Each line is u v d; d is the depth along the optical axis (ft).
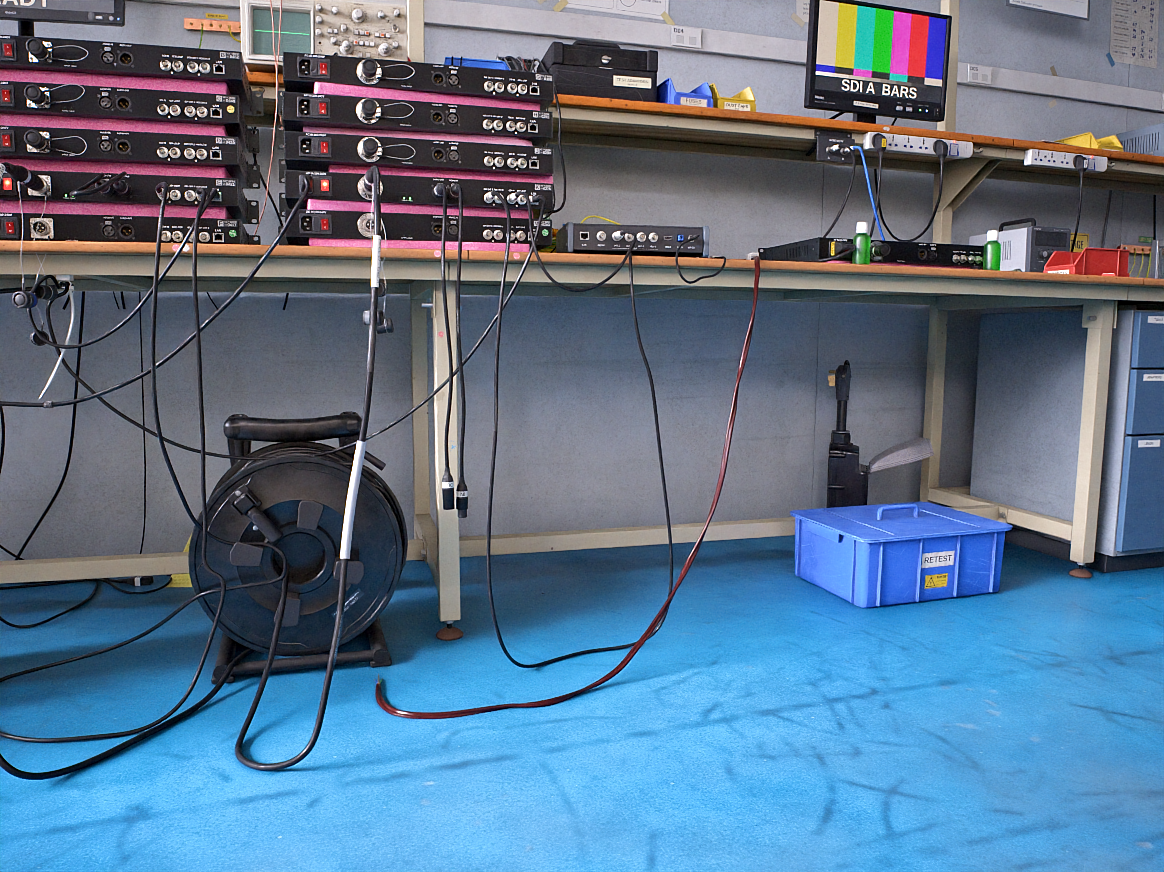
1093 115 8.636
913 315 8.307
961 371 8.543
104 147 4.113
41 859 2.836
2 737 3.712
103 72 4.084
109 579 6.093
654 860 2.917
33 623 5.225
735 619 5.470
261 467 4.384
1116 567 6.547
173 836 3.007
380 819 3.155
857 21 6.852
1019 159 7.129
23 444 6.305
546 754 3.677
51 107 4.017
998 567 5.987
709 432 7.852
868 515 6.304
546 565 6.747
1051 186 8.588
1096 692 4.289
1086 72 8.550
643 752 3.699
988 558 5.946
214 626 4.017
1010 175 7.998
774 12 7.536
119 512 6.552
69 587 5.997
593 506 7.628
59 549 6.461
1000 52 8.234
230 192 4.337
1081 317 6.621
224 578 4.397
